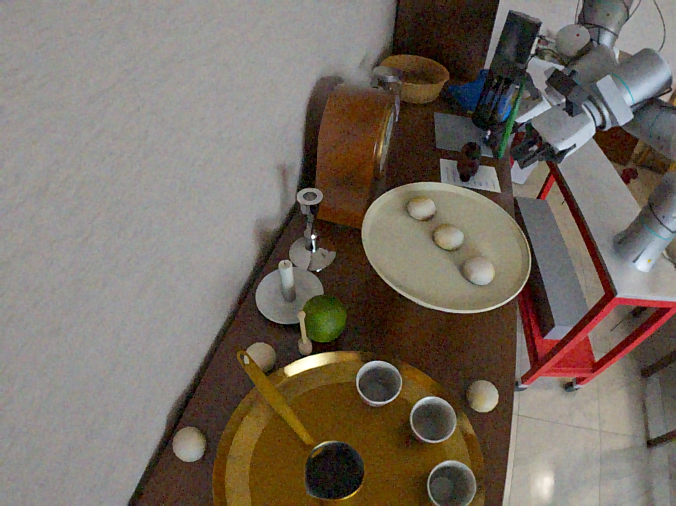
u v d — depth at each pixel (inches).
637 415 47.99
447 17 50.01
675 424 45.80
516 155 26.85
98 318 11.98
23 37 6.45
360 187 26.80
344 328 22.70
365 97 24.97
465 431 17.95
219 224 19.57
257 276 26.89
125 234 12.59
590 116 22.68
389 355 21.49
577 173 44.84
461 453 17.36
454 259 21.12
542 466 44.36
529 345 49.68
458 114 42.61
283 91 22.75
